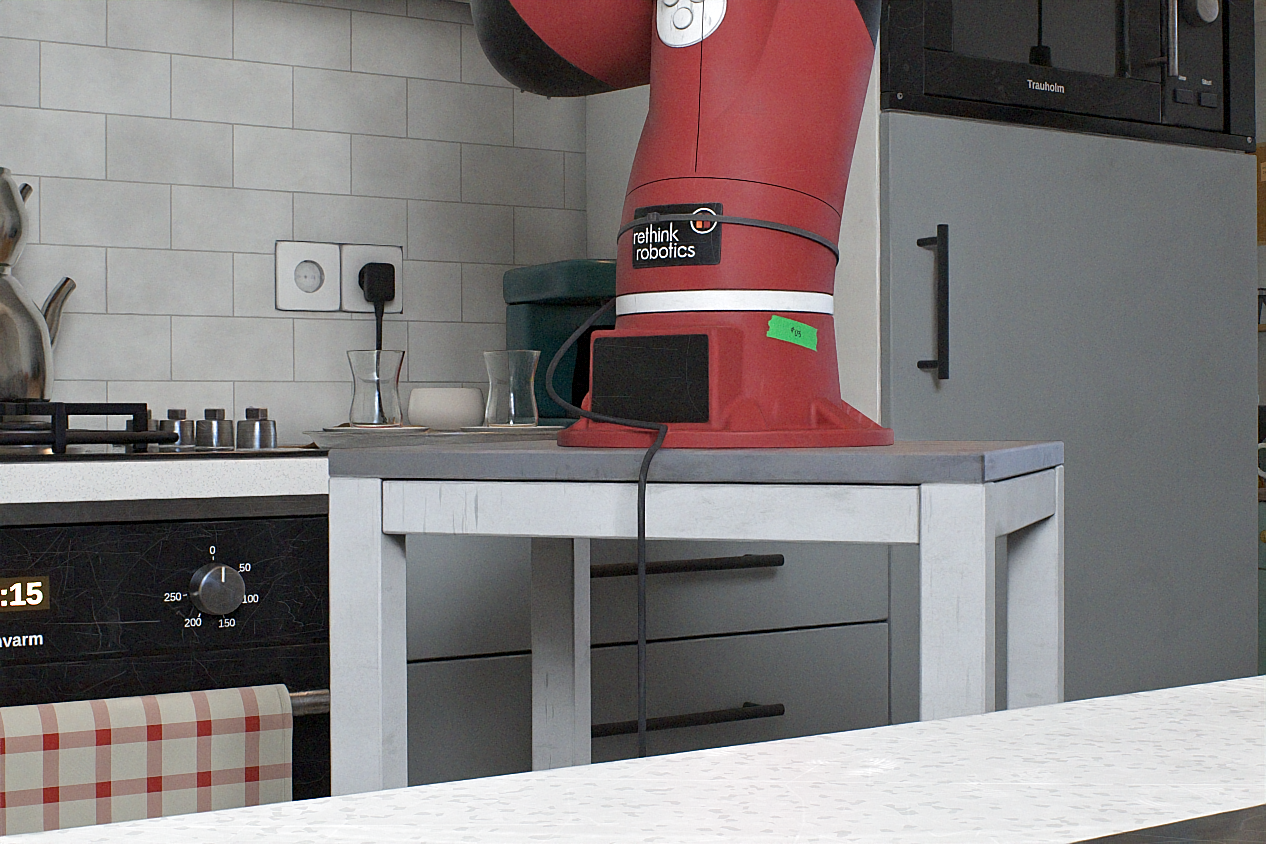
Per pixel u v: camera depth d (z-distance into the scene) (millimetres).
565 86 1284
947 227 1890
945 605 940
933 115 1951
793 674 1835
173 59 2092
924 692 944
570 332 2164
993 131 1983
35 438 1483
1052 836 168
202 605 1480
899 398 1911
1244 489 2215
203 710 1432
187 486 1474
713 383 1065
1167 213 2137
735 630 1796
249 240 2144
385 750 1057
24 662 1463
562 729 1333
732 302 1084
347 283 2208
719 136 1092
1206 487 2177
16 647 1416
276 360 2163
